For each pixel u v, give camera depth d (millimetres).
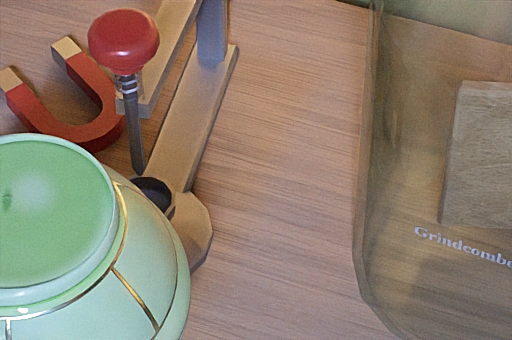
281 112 618
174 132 599
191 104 611
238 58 643
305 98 624
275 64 640
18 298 388
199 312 541
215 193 585
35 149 427
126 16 473
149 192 560
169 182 553
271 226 571
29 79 635
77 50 634
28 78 636
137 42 464
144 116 505
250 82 631
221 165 596
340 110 618
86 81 619
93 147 598
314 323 537
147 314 414
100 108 620
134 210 425
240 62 641
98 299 400
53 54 639
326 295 546
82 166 422
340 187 586
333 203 580
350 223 572
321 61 640
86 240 403
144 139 607
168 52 523
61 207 412
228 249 563
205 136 599
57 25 662
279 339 532
